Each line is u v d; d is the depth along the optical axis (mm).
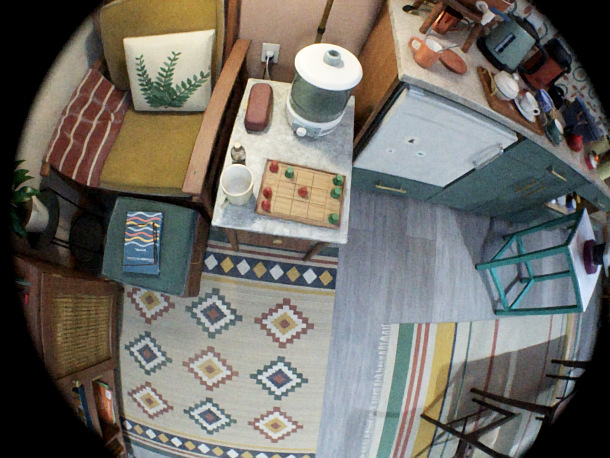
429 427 1230
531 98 639
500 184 1085
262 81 847
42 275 451
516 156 838
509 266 1574
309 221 747
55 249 885
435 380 1306
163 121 932
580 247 843
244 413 1096
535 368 1457
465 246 1525
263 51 1082
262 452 1050
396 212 1478
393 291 1379
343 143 844
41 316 422
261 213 728
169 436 966
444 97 694
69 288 591
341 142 843
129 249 803
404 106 715
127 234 812
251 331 1205
